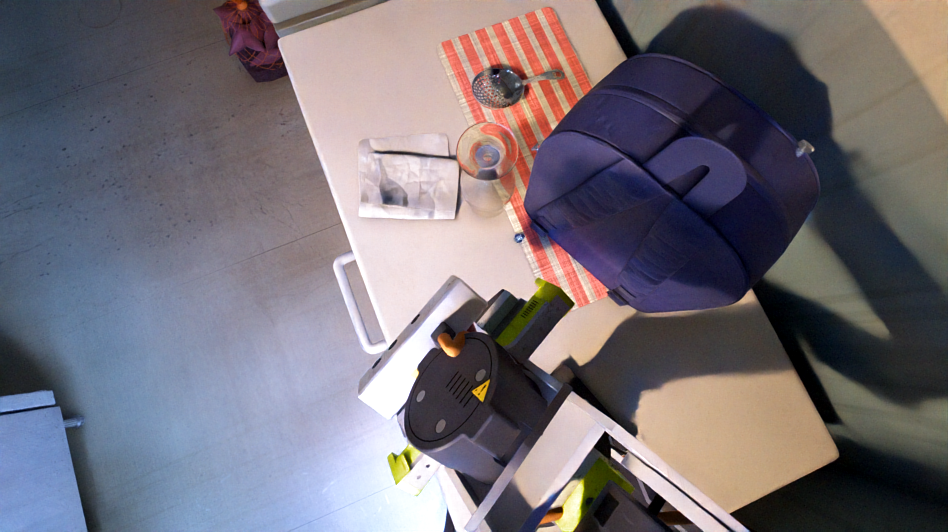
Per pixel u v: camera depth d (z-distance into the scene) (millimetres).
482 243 632
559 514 213
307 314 1443
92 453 1344
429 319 240
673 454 577
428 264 624
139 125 1572
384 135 664
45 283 1449
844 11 428
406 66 689
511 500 180
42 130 1562
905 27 385
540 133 666
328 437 1366
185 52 1635
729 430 584
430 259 625
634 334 608
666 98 350
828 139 496
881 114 432
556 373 581
